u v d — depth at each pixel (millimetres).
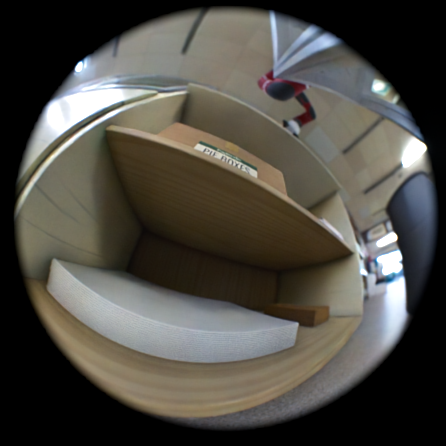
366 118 1018
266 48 737
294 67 69
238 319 224
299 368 71
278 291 752
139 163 199
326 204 640
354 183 2762
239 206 267
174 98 273
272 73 407
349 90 89
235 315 260
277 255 512
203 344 117
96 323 64
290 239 356
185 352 101
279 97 356
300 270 667
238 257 645
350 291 312
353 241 399
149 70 1156
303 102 472
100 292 97
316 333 195
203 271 639
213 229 395
